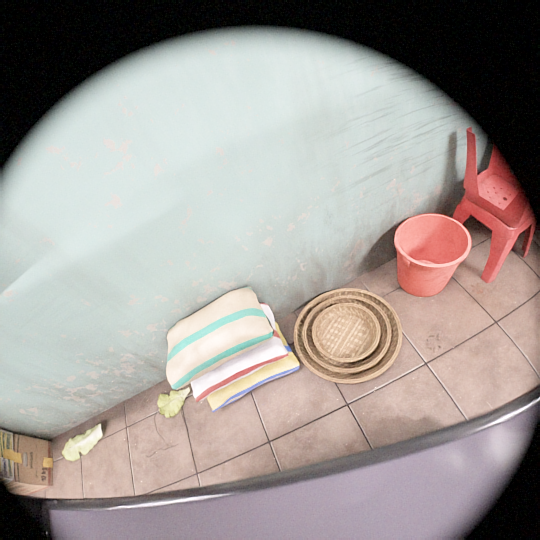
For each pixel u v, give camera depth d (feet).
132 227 1.931
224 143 1.696
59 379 2.974
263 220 2.302
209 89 1.408
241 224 2.256
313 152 1.952
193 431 3.292
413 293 3.079
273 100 1.570
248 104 1.546
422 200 2.760
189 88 1.369
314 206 2.368
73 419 3.816
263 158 1.869
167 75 1.272
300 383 3.119
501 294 2.741
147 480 3.179
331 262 3.073
